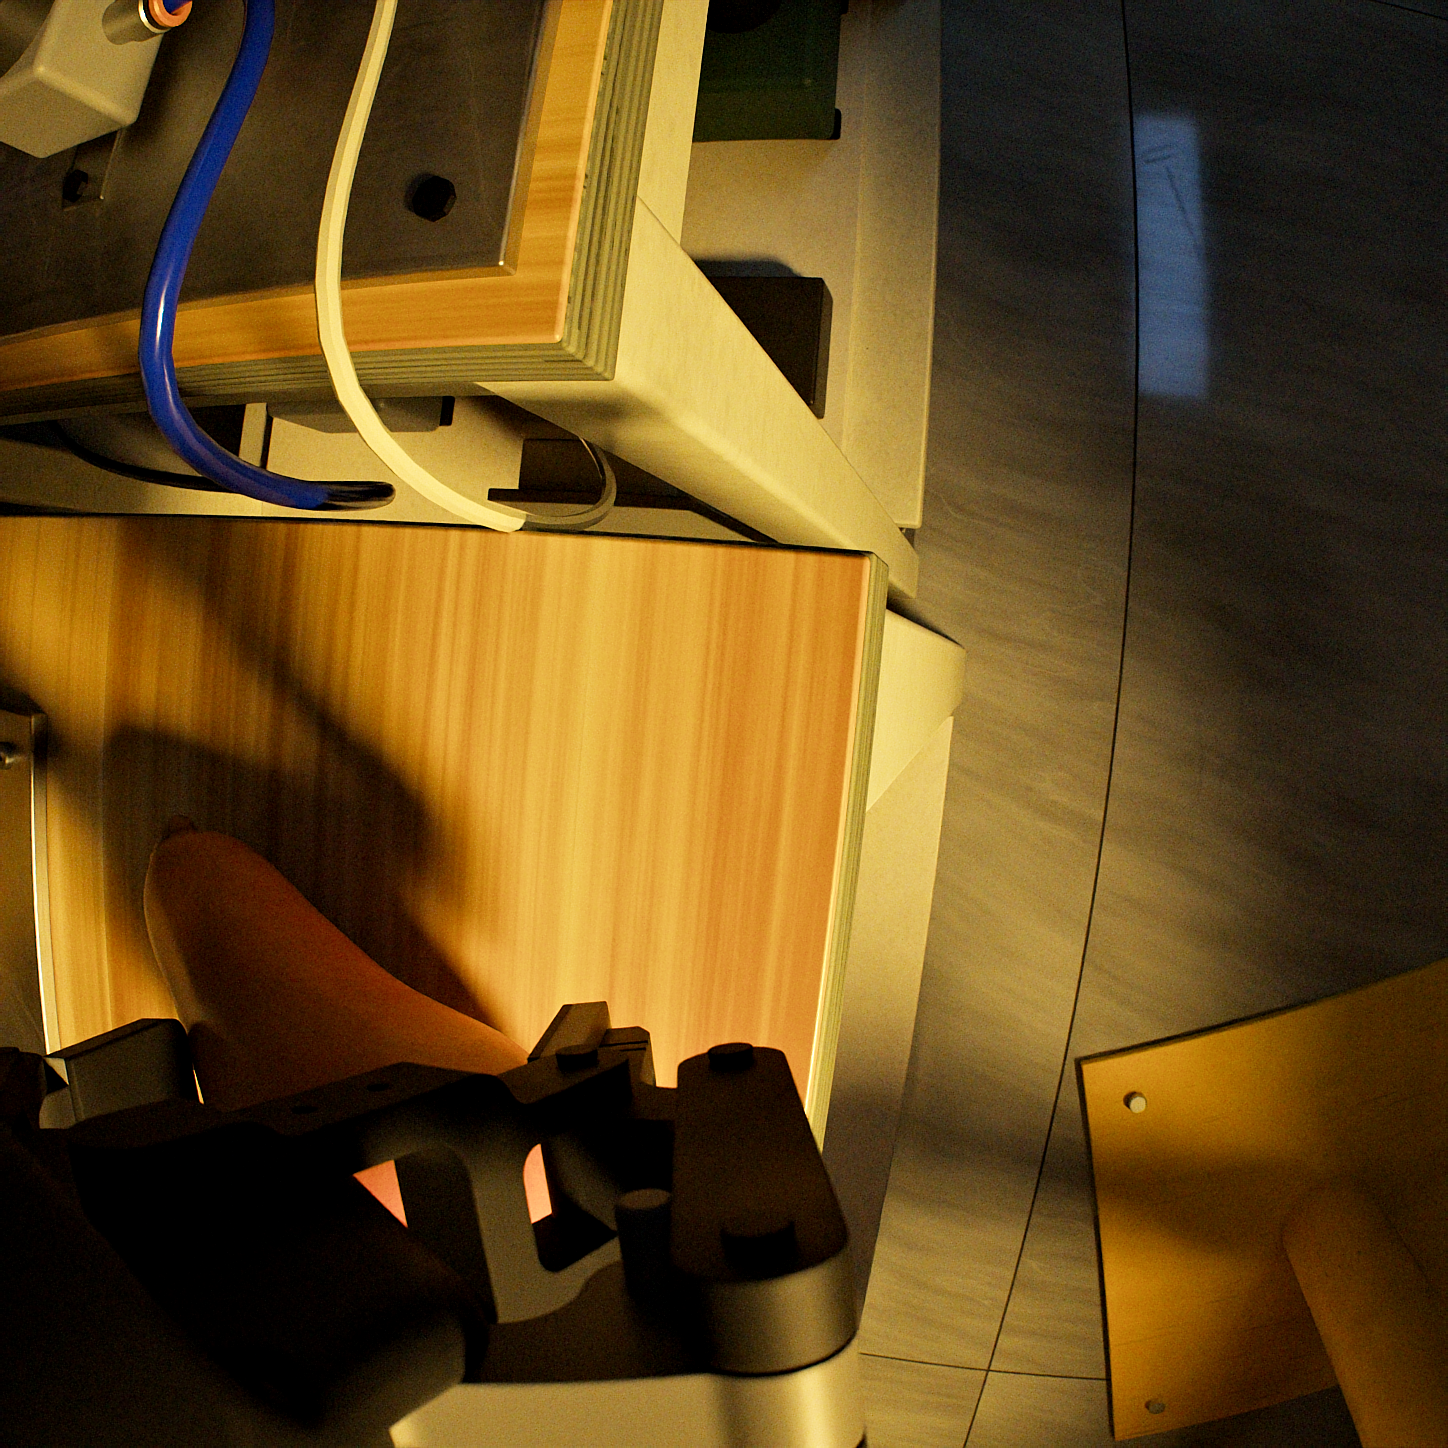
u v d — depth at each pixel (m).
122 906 0.214
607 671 0.179
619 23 0.162
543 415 0.245
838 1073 0.751
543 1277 0.094
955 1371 0.915
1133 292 0.873
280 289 0.170
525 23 0.156
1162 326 0.867
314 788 0.196
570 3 0.160
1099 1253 0.878
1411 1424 0.438
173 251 0.130
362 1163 0.079
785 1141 0.080
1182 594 0.867
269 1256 0.062
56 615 0.220
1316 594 0.831
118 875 0.214
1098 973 0.886
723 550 0.174
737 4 0.589
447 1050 0.146
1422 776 0.799
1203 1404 0.825
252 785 0.201
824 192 0.711
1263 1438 0.812
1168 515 0.869
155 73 0.182
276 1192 0.071
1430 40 0.763
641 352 0.208
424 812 0.189
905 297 0.714
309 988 0.154
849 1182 0.748
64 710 0.219
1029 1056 0.903
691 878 0.175
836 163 0.708
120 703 0.213
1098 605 0.888
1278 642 0.842
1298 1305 0.803
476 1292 0.089
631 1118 0.106
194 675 0.206
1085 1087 0.876
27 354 0.199
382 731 0.192
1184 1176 0.846
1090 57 0.875
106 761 0.214
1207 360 0.856
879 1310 0.938
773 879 0.172
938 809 0.732
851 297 0.706
